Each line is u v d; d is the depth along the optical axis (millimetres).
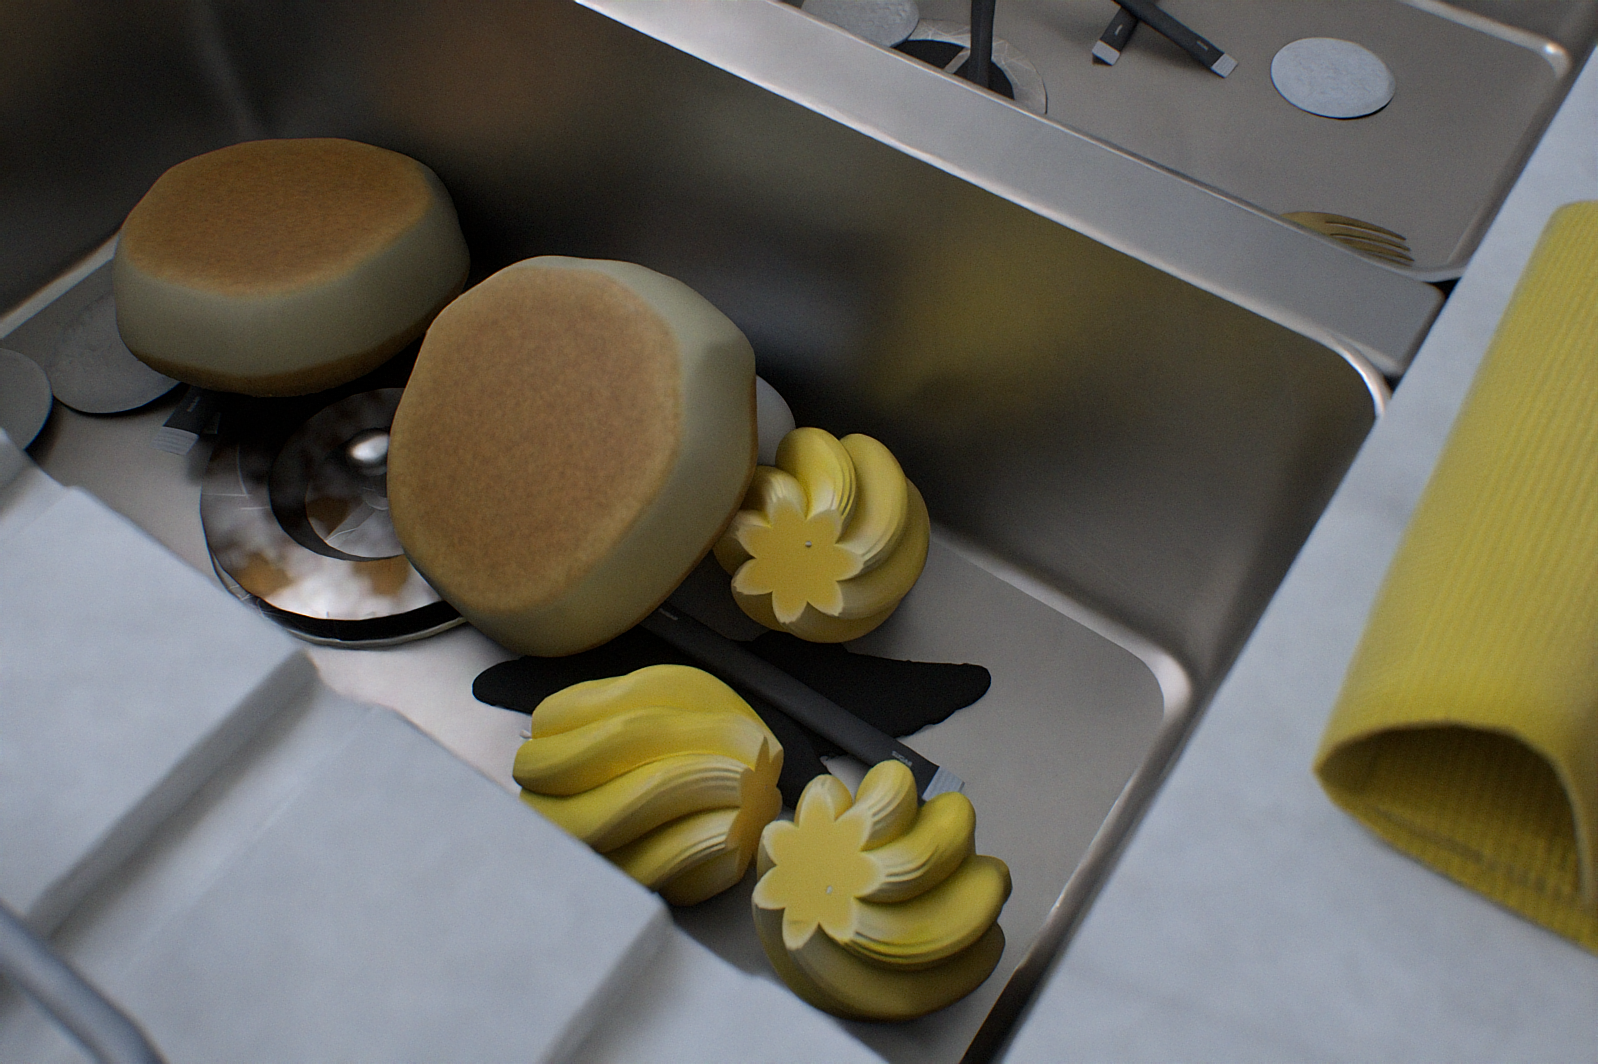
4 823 177
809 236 353
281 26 436
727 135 345
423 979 166
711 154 354
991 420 361
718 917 342
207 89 476
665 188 375
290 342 380
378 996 165
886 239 337
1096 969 167
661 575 342
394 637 385
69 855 174
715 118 343
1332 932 169
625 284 339
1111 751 368
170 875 180
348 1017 163
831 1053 161
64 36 426
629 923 170
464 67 392
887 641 387
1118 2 631
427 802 179
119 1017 140
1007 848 352
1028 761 366
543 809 321
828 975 288
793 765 360
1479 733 178
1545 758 176
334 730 192
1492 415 199
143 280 381
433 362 358
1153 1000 164
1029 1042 162
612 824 303
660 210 384
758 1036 162
